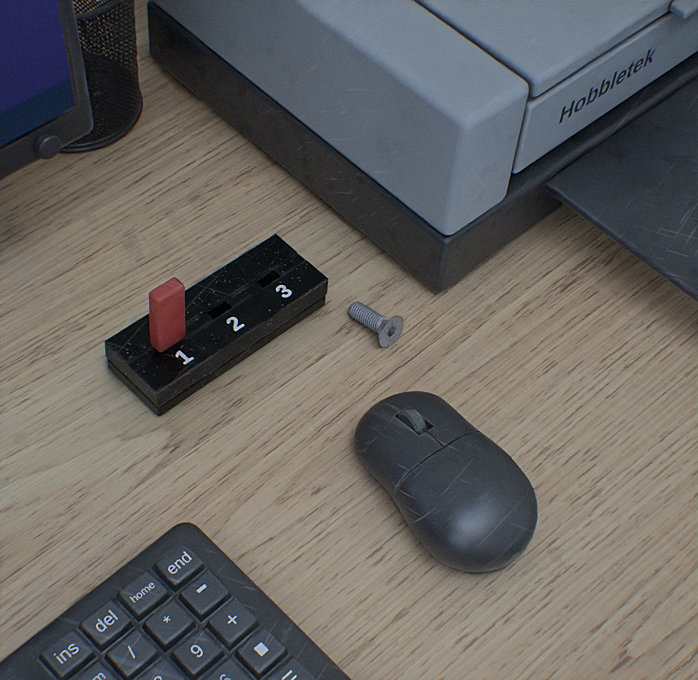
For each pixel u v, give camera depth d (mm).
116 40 907
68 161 873
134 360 752
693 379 804
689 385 801
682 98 880
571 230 869
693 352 816
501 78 743
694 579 724
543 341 813
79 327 794
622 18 782
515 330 816
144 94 915
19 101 675
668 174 838
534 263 850
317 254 841
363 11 768
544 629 700
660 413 787
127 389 770
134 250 832
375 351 799
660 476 761
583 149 842
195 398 770
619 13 784
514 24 773
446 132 736
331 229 855
